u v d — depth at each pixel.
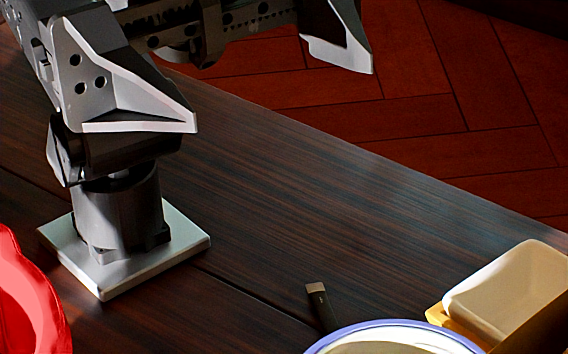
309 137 1.048
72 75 0.629
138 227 0.910
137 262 0.919
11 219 0.981
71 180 0.874
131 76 0.604
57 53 0.620
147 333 0.879
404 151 2.308
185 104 0.588
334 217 0.967
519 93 2.435
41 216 0.983
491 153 2.293
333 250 0.938
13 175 1.025
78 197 0.901
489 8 2.649
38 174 1.024
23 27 0.907
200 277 0.921
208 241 0.939
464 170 2.258
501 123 2.362
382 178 1.002
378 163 1.017
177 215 0.958
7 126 1.077
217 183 1.005
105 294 0.899
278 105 2.437
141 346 0.870
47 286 0.680
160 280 0.921
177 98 0.590
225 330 0.878
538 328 0.531
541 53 2.539
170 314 0.893
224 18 0.671
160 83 0.598
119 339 0.876
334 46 0.655
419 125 2.368
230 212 0.977
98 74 0.636
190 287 0.914
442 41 2.588
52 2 0.902
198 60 0.677
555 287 0.848
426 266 0.920
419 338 0.754
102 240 0.913
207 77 2.521
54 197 1.000
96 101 0.642
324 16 0.659
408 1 2.716
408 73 2.503
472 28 2.622
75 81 0.631
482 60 2.528
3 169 1.034
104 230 0.907
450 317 0.824
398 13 2.679
